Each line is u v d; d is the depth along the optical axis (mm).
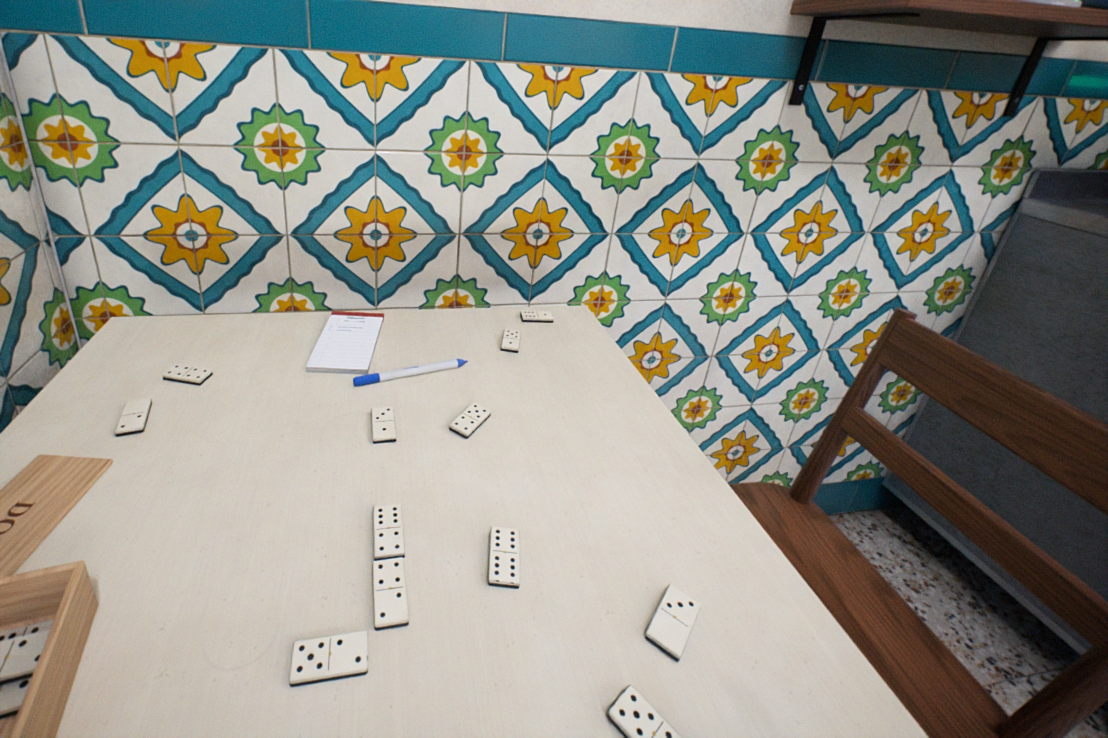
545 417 571
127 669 323
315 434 524
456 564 402
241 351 651
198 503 439
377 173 807
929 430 1254
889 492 1401
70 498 430
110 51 679
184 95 716
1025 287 1067
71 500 428
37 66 671
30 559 385
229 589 373
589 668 340
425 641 349
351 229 834
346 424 540
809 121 914
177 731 296
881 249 1061
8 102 668
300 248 831
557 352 696
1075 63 974
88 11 659
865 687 340
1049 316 1030
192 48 695
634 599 386
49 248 750
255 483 462
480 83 783
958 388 660
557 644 353
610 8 777
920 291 1131
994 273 1120
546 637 357
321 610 364
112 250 777
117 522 418
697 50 826
